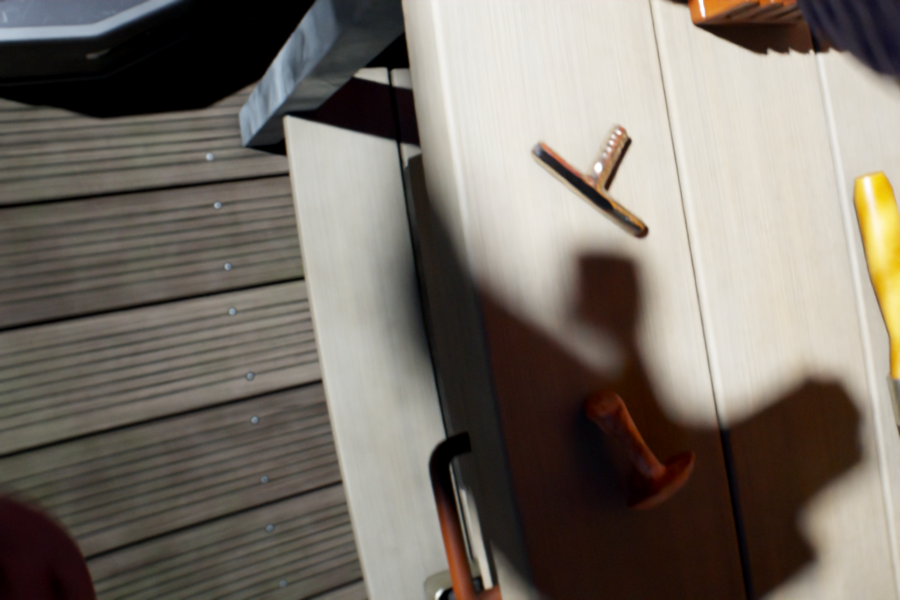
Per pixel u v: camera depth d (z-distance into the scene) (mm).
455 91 321
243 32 1026
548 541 318
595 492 336
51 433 822
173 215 941
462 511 888
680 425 369
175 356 920
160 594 864
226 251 978
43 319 834
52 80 807
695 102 403
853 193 461
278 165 1036
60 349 840
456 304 333
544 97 348
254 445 962
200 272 953
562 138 351
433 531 848
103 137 900
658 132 385
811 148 454
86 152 885
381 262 860
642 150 377
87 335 860
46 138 859
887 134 501
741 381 397
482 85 330
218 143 989
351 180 851
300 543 977
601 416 327
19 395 808
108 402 863
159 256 924
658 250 375
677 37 402
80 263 866
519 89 340
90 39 709
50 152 860
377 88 883
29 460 804
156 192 933
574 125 356
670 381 369
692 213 393
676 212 385
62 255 854
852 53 58
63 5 692
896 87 53
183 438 909
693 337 381
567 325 339
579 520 329
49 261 845
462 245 320
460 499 887
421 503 845
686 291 383
